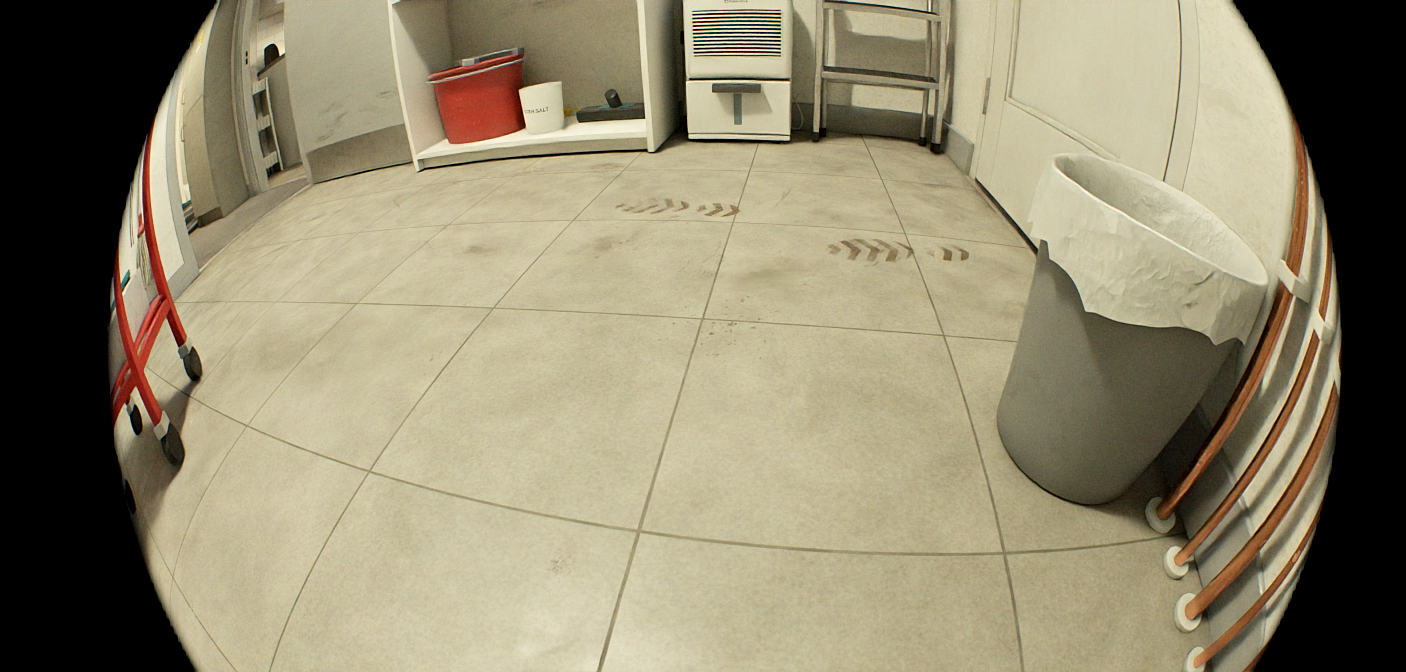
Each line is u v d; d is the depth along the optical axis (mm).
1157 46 363
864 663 317
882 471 464
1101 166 394
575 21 1387
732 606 362
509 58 1299
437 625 331
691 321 673
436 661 304
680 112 1583
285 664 253
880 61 1389
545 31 1413
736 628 346
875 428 510
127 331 254
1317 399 150
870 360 599
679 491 453
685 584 378
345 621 314
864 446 491
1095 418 346
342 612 320
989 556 378
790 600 364
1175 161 398
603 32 1409
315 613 311
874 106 1489
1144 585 317
